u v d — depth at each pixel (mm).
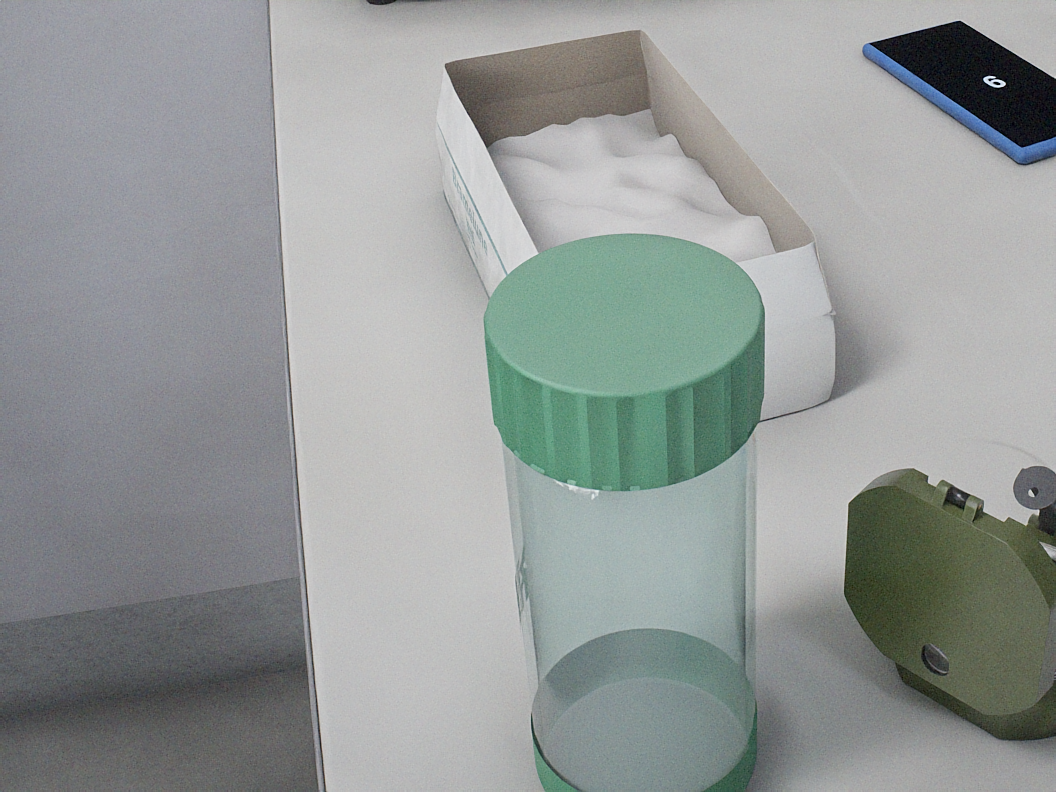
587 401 349
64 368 1199
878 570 447
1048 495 461
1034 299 675
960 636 432
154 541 1294
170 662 1357
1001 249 713
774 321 584
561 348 363
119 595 1309
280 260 716
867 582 452
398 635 501
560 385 350
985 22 946
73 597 1296
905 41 900
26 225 1138
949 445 587
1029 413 603
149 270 1184
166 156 1148
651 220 672
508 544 541
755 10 967
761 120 833
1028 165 784
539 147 769
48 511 1252
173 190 1161
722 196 705
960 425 598
